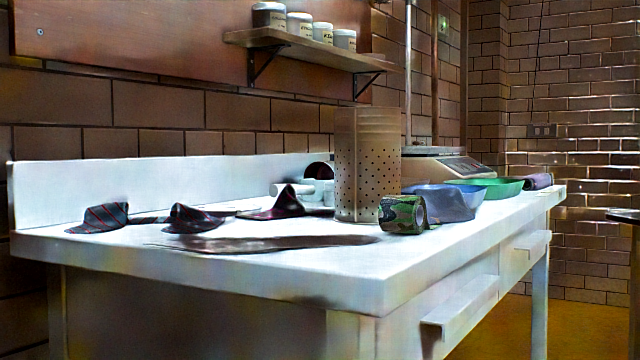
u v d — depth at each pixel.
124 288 0.746
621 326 3.103
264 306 0.627
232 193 1.225
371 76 1.936
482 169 1.624
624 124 3.406
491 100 3.580
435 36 2.239
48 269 0.822
